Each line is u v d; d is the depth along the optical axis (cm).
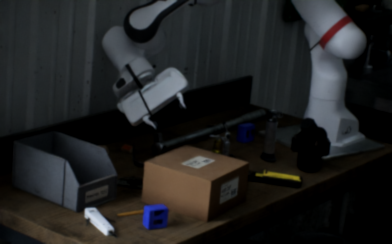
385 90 410.3
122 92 299.7
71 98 306.4
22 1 281.1
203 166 268.7
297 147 304.9
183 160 271.8
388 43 466.2
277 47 391.5
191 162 270.9
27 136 285.7
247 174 275.7
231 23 359.8
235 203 273.5
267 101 395.0
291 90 403.8
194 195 262.2
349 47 315.2
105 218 256.3
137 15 292.4
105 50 303.0
